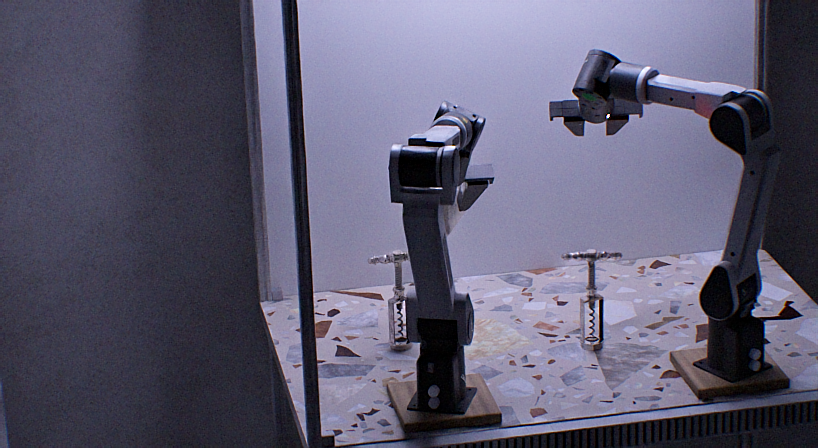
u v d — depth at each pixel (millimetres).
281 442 3798
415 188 3099
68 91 3680
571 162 3757
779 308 3609
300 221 3061
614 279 3758
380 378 3410
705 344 3484
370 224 3729
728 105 3167
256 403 3948
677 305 3639
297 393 3370
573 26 3671
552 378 3385
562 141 3741
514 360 3455
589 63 3328
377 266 3759
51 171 3723
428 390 3227
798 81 3929
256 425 3963
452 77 3664
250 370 3923
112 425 3909
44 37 3640
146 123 3726
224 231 3821
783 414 3279
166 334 3868
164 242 3807
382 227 3735
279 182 3673
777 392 3303
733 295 3267
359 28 3604
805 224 4033
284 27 2959
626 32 3693
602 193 3788
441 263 3124
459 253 3778
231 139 3765
